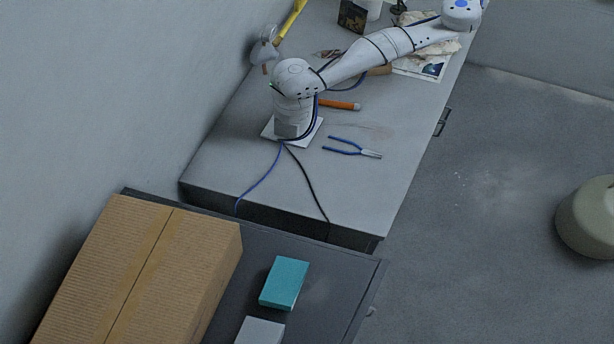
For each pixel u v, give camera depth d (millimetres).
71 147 1180
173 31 1378
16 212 1085
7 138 967
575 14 2664
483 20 2886
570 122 3062
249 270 1387
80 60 1072
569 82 3106
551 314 2611
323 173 1890
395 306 2611
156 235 1208
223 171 1881
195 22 1469
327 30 2140
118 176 1448
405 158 1923
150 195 1461
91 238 1200
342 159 1913
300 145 1915
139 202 1239
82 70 1094
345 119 1978
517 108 3086
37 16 899
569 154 2977
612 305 2635
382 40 1649
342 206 1843
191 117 1741
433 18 1755
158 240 1204
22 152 1026
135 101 1360
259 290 1367
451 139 2990
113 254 1187
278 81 1662
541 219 2815
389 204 1851
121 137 1373
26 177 1071
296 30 2135
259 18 1908
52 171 1149
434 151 2956
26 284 1227
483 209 2829
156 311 1140
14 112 955
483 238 2764
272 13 2009
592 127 3054
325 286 1377
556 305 2630
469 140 2991
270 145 1926
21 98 957
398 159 1920
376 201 1854
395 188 1875
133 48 1239
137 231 1211
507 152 2969
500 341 2552
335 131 1957
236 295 1360
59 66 1019
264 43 1885
